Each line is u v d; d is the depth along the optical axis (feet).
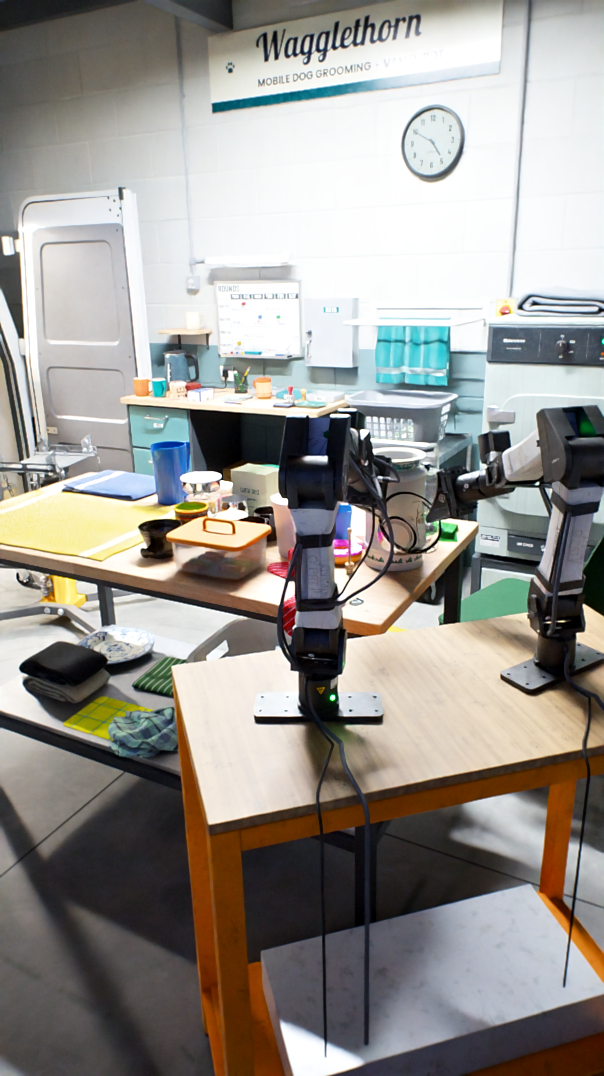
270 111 12.558
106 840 7.086
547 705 3.907
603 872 6.578
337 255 12.762
